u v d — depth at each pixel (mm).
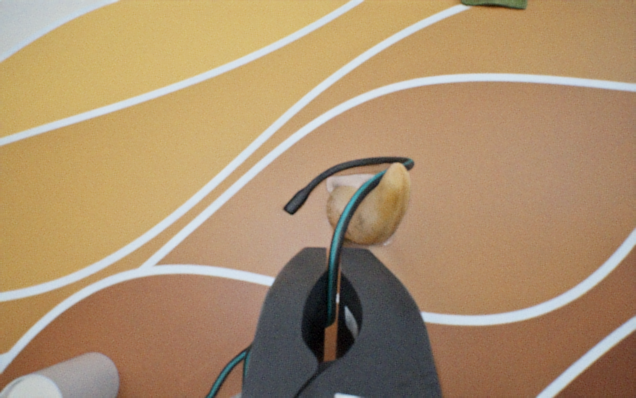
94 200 325
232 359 285
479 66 333
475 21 343
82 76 353
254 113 335
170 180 325
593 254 292
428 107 327
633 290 285
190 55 351
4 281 314
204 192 321
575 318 283
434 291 293
